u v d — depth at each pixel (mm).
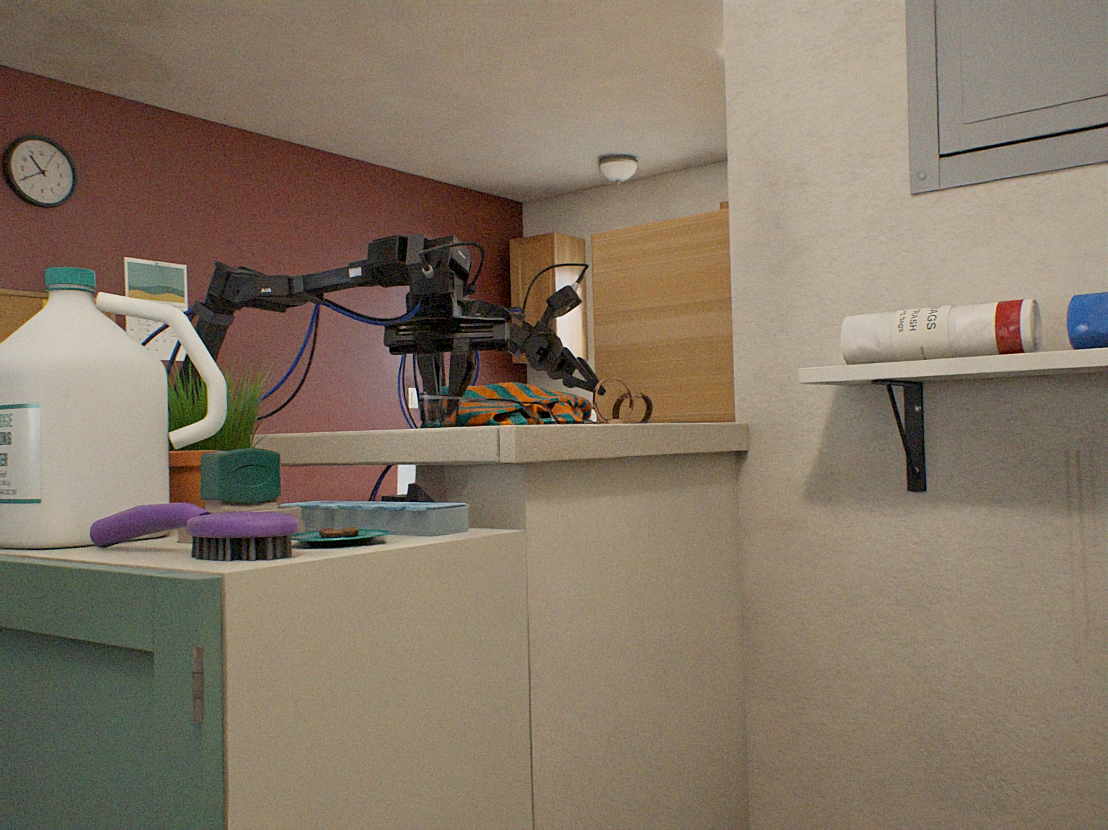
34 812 852
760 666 1395
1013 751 1205
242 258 5045
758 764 1397
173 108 4749
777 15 1384
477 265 6412
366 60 4206
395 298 5846
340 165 5562
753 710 1401
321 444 1181
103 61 4164
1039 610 1188
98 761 795
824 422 1342
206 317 1446
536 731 1051
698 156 5790
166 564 785
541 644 1063
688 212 6037
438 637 887
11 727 876
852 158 1321
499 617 951
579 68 4358
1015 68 1196
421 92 4604
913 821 1273
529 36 3999
